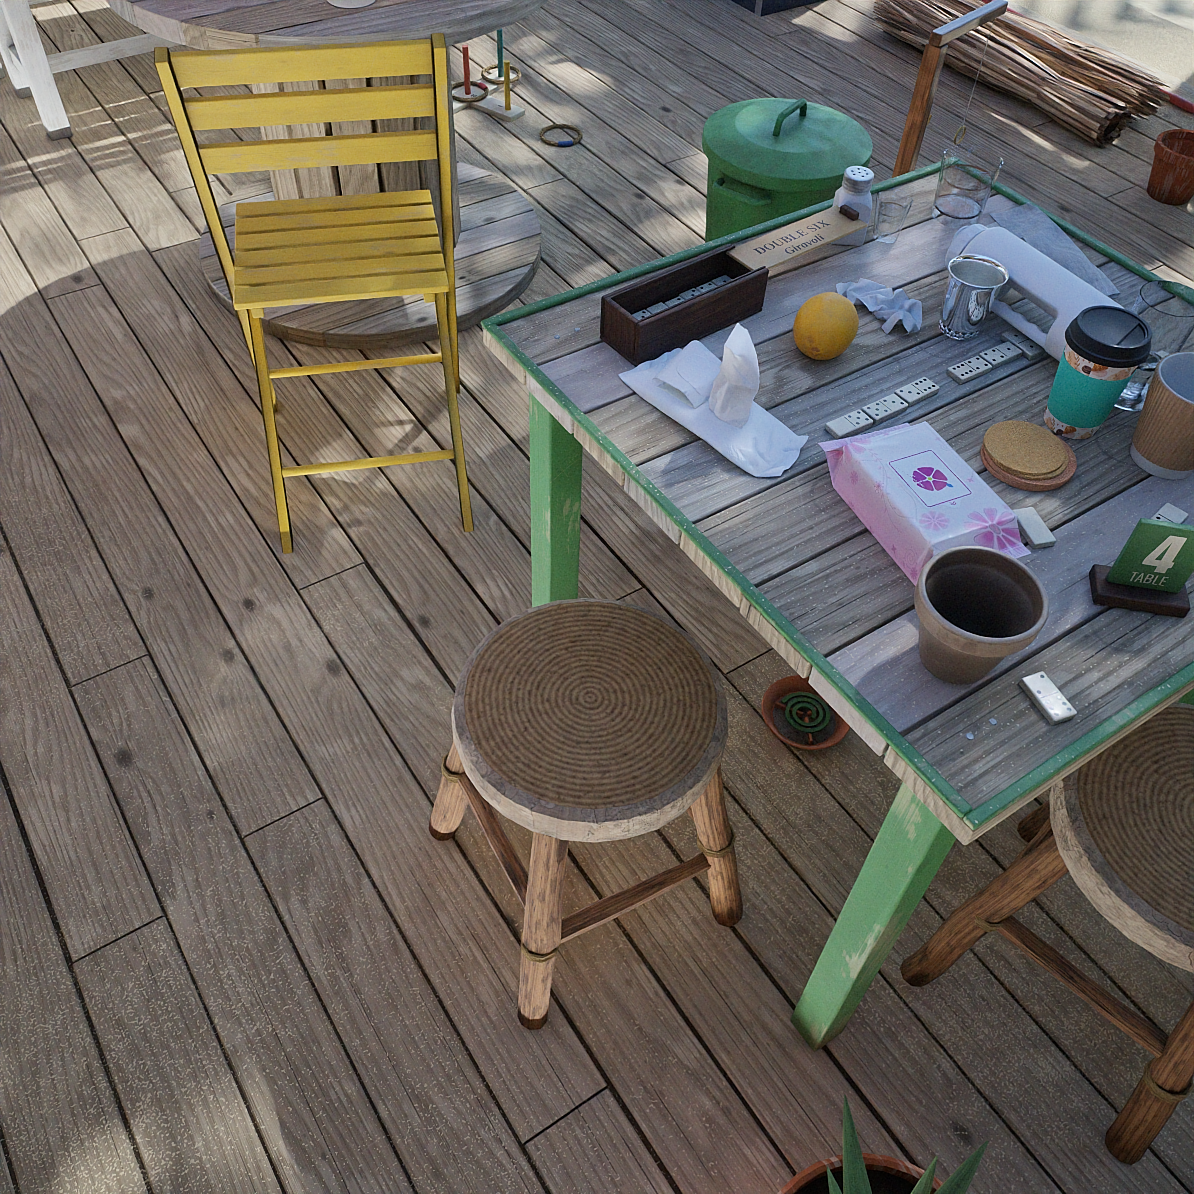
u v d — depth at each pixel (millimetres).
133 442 2293
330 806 1747
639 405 1270
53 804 1729
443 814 1640
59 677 1891
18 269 2694
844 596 1085
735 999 1560
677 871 1489
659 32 3742
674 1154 1423
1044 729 988
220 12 2009
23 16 2880
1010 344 1355
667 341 1317
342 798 1753
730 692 1915
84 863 1665
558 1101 1462
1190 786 1280
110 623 1972
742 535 1136
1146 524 1023
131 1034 1501
